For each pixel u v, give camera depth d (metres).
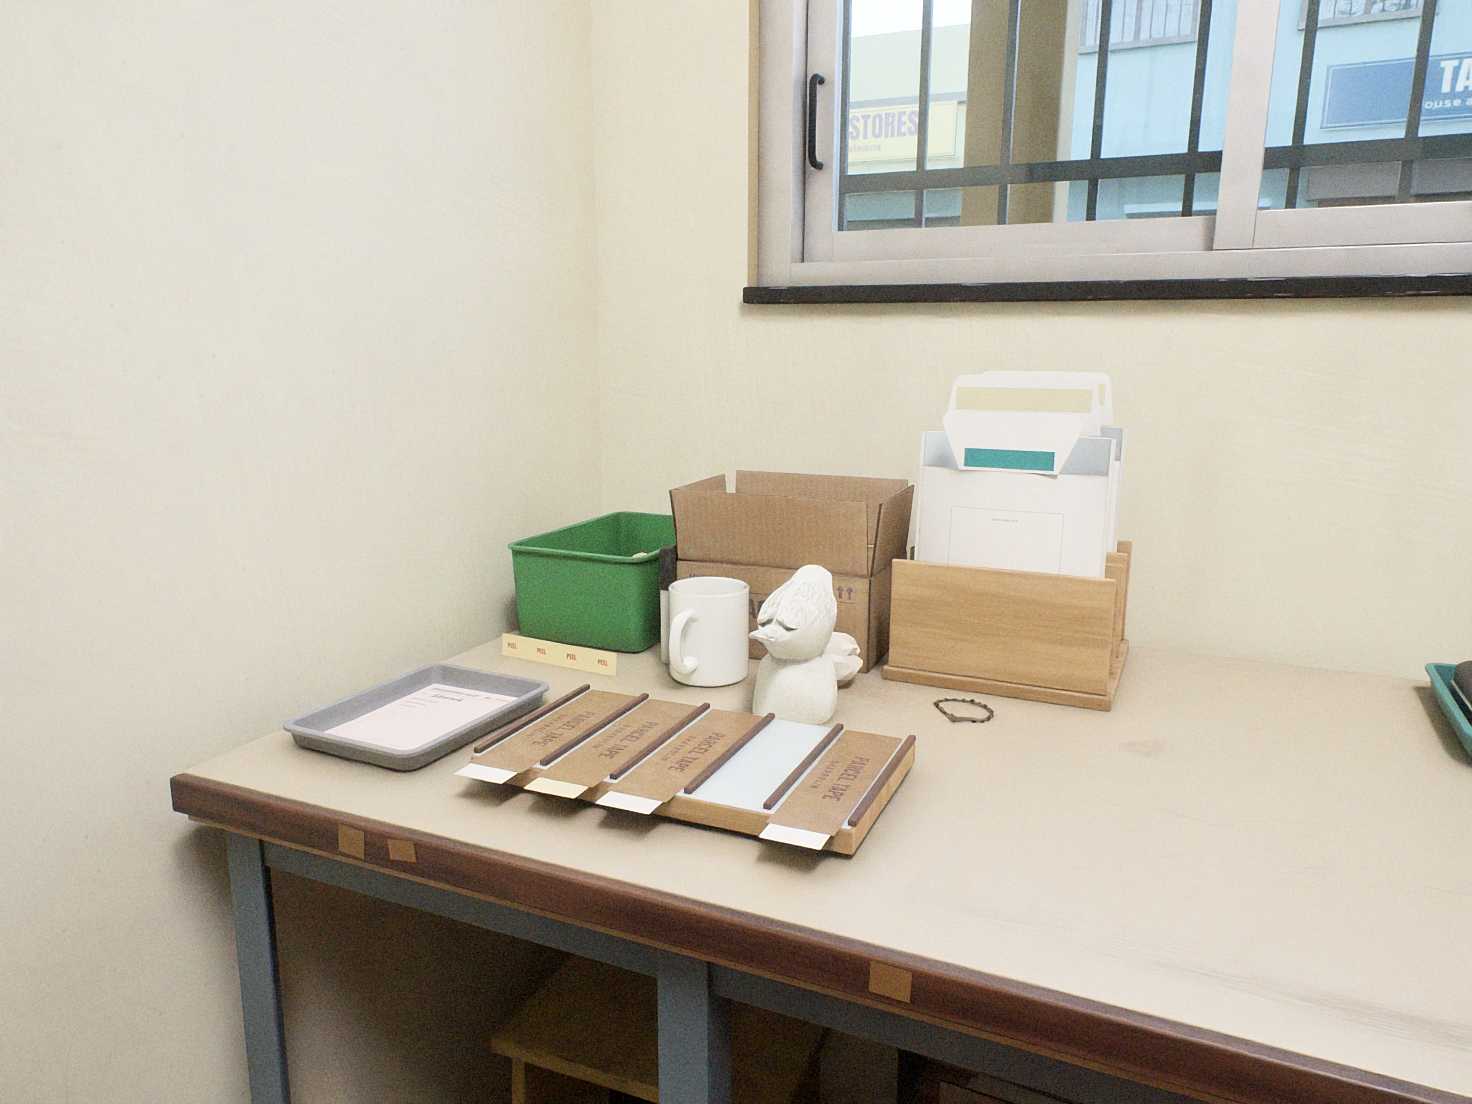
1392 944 0.609
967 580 1.010
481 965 1.301
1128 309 1.137
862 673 1.082
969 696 1.015
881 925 0.624
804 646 0.914
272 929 0.911
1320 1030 0.534
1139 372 1.145
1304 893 0.663
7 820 0.761
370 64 1.009
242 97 0.884
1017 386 1.033
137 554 0.833
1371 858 0.708
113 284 0.796
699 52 1.285
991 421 0.994
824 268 1.300
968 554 1.020
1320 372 1.074
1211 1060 0.525
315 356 0.978
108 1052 0.851
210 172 0.863
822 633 0.925
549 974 1.447
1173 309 1.119
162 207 0.827
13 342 0.735
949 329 1.221
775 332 1.311
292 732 0.871
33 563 0.761
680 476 1.405
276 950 0.917
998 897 0.655
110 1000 0.848
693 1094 0.706
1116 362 1.152
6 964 0.770
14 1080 0.784
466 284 1.162
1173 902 0.651
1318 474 1.092
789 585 0.937
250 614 0.936
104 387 0.797
